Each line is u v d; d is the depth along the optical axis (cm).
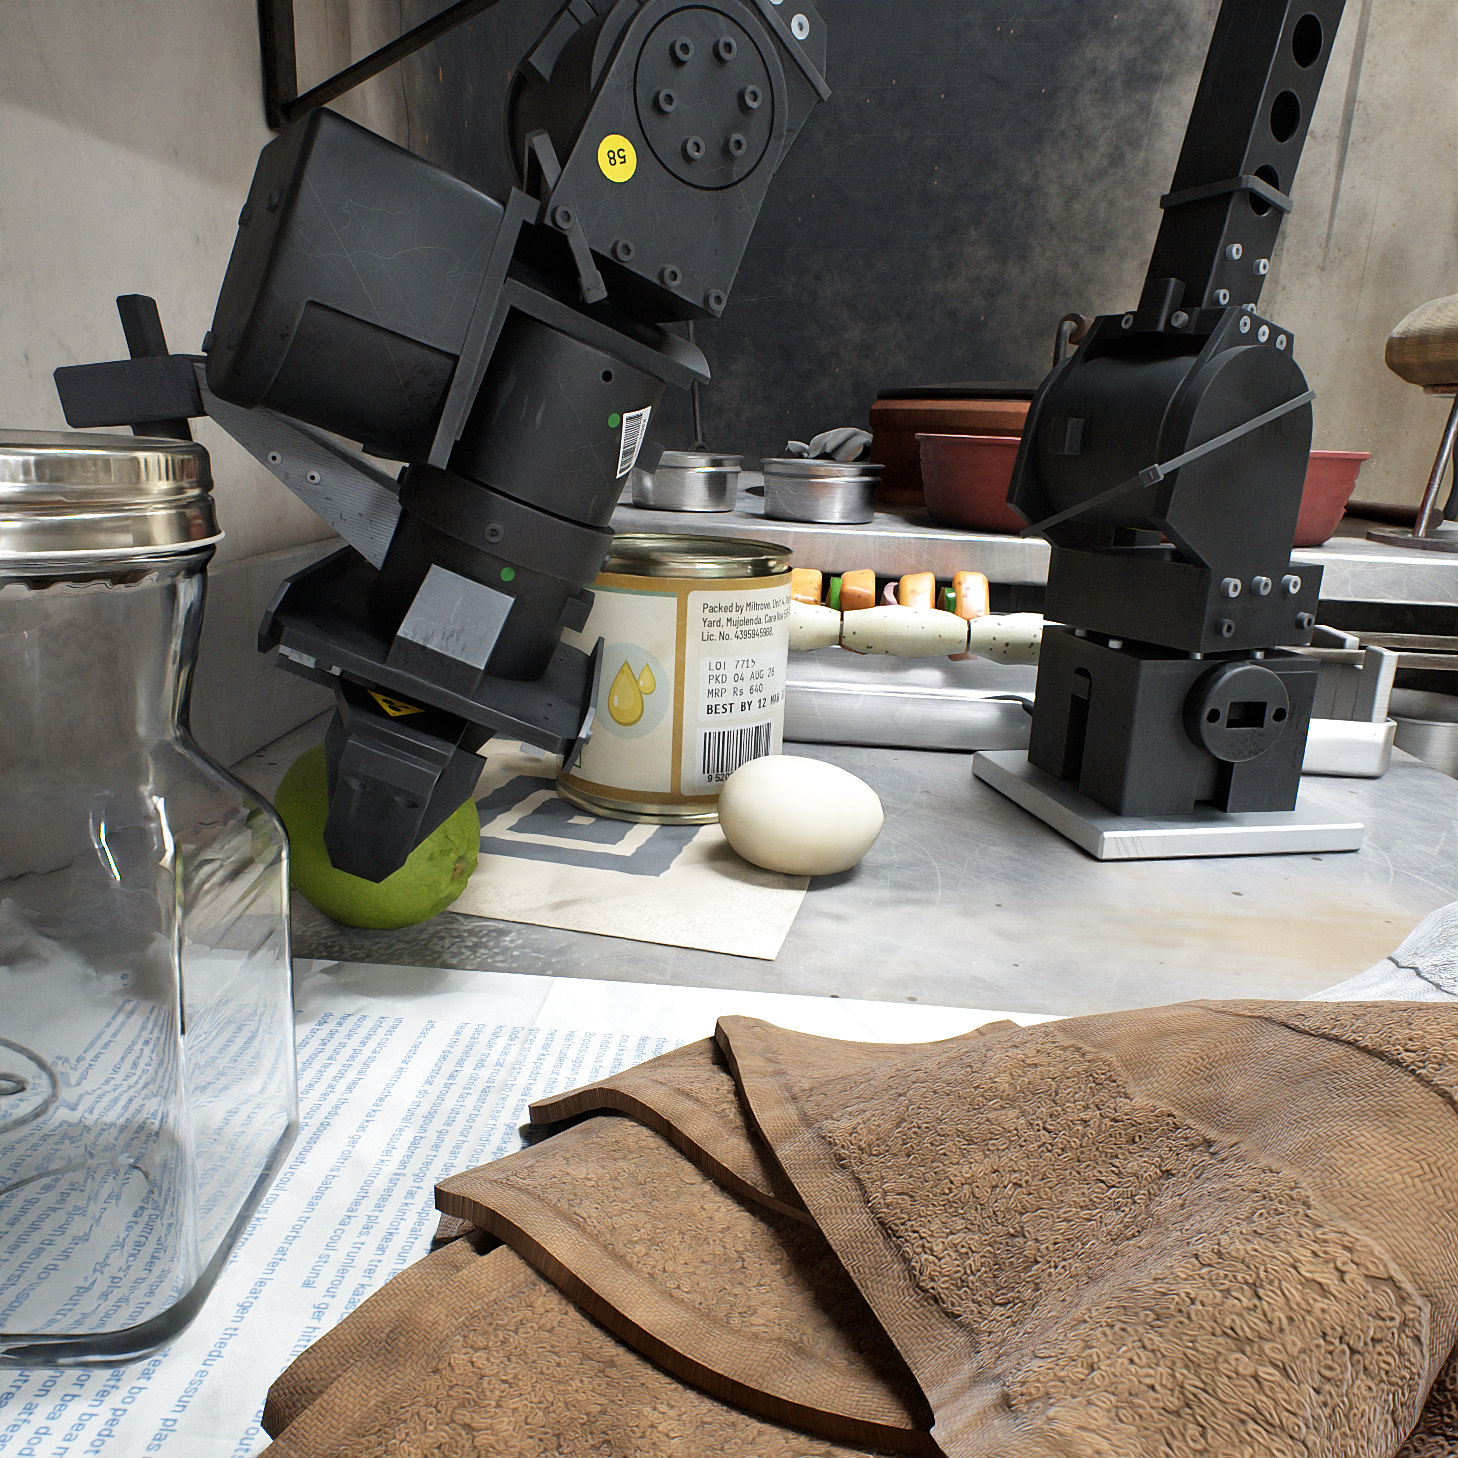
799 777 43.7
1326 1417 12.1
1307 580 49.6
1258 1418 11.9
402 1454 16.9
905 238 156.8
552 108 32.9
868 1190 19.5
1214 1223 14.3
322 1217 24.7
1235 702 49.2
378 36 71.6
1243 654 50.2
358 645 31.9
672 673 47.6
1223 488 45.4
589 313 32.5
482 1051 31.3
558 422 32.6
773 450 164.7
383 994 34.1
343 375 29.7
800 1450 16.9
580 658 41.7
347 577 38.1
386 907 36.1
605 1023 33.1
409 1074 30.1
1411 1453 13.7
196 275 52.6
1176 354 47.2
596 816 49.9
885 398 110.8
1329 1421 12.1
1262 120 45.6
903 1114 20.6
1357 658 63.0
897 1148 19.9
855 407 162.5
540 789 53.2
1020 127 152.6
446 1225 23.6
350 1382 17.9
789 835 42.6
